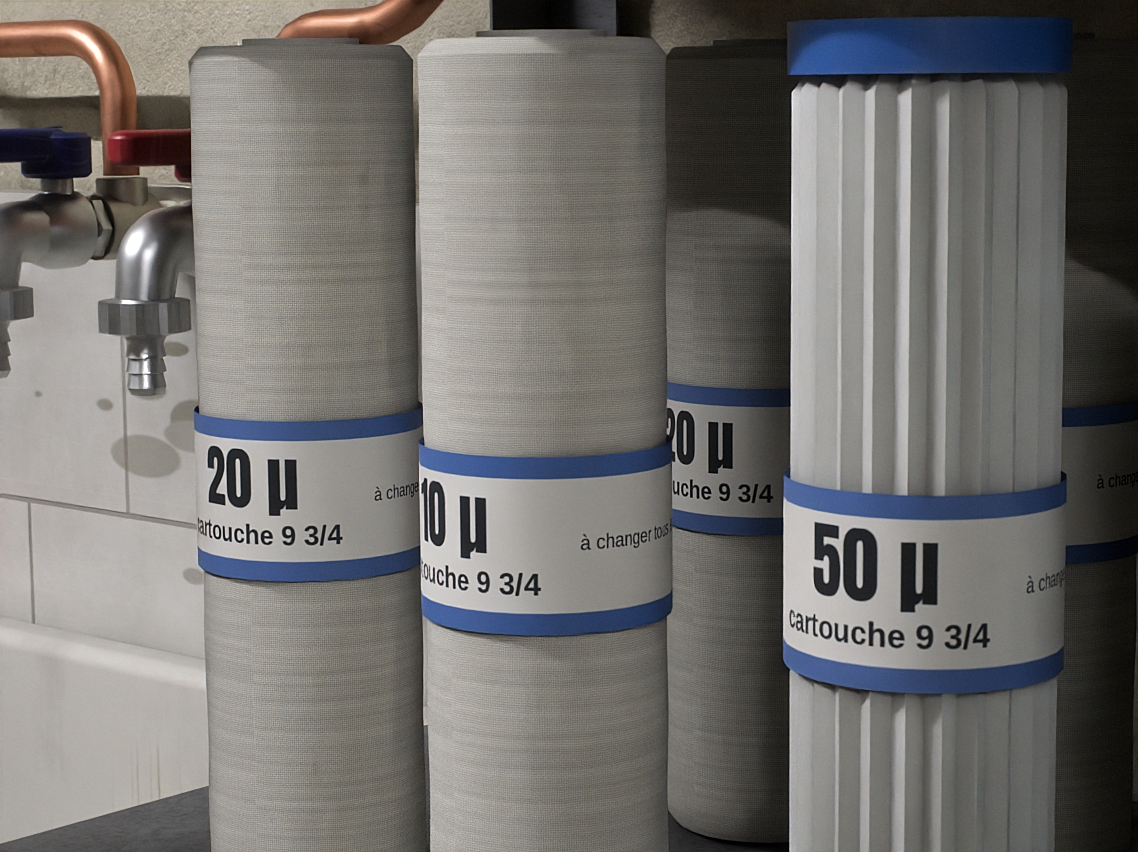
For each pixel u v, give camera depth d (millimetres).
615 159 620
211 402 709
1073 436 712
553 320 620
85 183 1184
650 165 630
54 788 1195
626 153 622
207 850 788
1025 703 576
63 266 1070
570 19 963
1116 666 731
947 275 554
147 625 1174
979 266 555
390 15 971
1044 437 574
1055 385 579
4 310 1037
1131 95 710
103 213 1080
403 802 726
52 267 1069
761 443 764
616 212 622
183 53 1129
